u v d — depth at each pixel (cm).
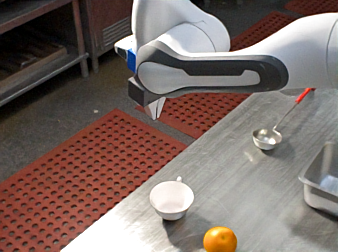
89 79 312.2
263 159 136.9
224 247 109.1
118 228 119.7
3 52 292.2
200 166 135.1
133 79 100.9
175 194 123.7
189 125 278.6
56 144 267.8
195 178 131.8
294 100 156.3
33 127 278.3
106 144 265.8
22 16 248.0
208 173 133.1
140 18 88.5
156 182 130.8
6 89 272.5
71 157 258.7
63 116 285.3
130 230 119.3
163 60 79.8
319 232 118.4
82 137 270.1
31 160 258.8
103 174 250.4
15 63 287.0
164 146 264.4
